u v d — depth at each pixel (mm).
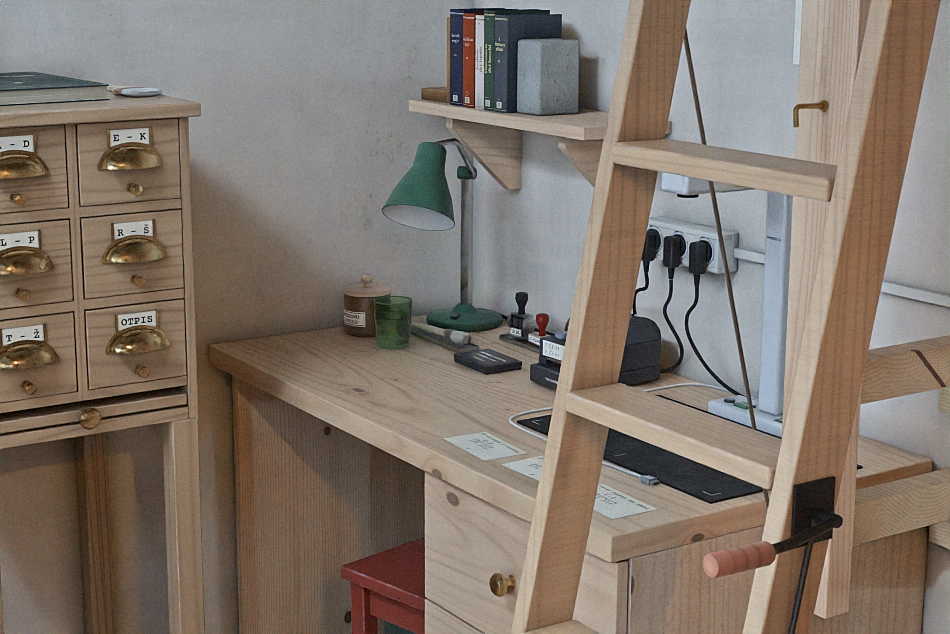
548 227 3227
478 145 3213
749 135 2729
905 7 1474
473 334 3235
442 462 2482
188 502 2689
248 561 3249
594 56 3045
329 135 3226
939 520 2380
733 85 2747
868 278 1512
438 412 2705
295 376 2921
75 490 3073
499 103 3003
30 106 2480
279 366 2988
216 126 3093
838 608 2254
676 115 2874
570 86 2971
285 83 3154
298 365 2996
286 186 3196
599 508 2253
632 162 1723
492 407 2735
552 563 1811
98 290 2537
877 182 1496
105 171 2508
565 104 2972
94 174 2500
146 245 2546
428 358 3050
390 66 3272
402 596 2815
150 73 3003
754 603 1532
